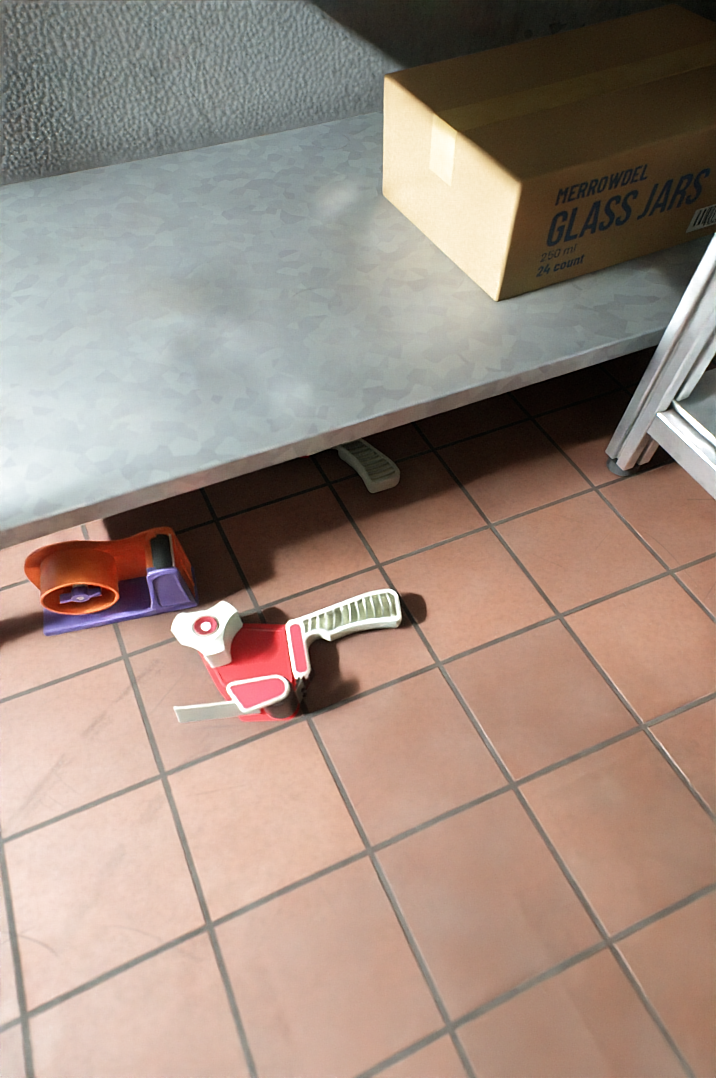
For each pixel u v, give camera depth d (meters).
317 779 0.674
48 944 0.599
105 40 0.880
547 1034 0.561
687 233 0.828
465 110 0.734
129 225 0.876
